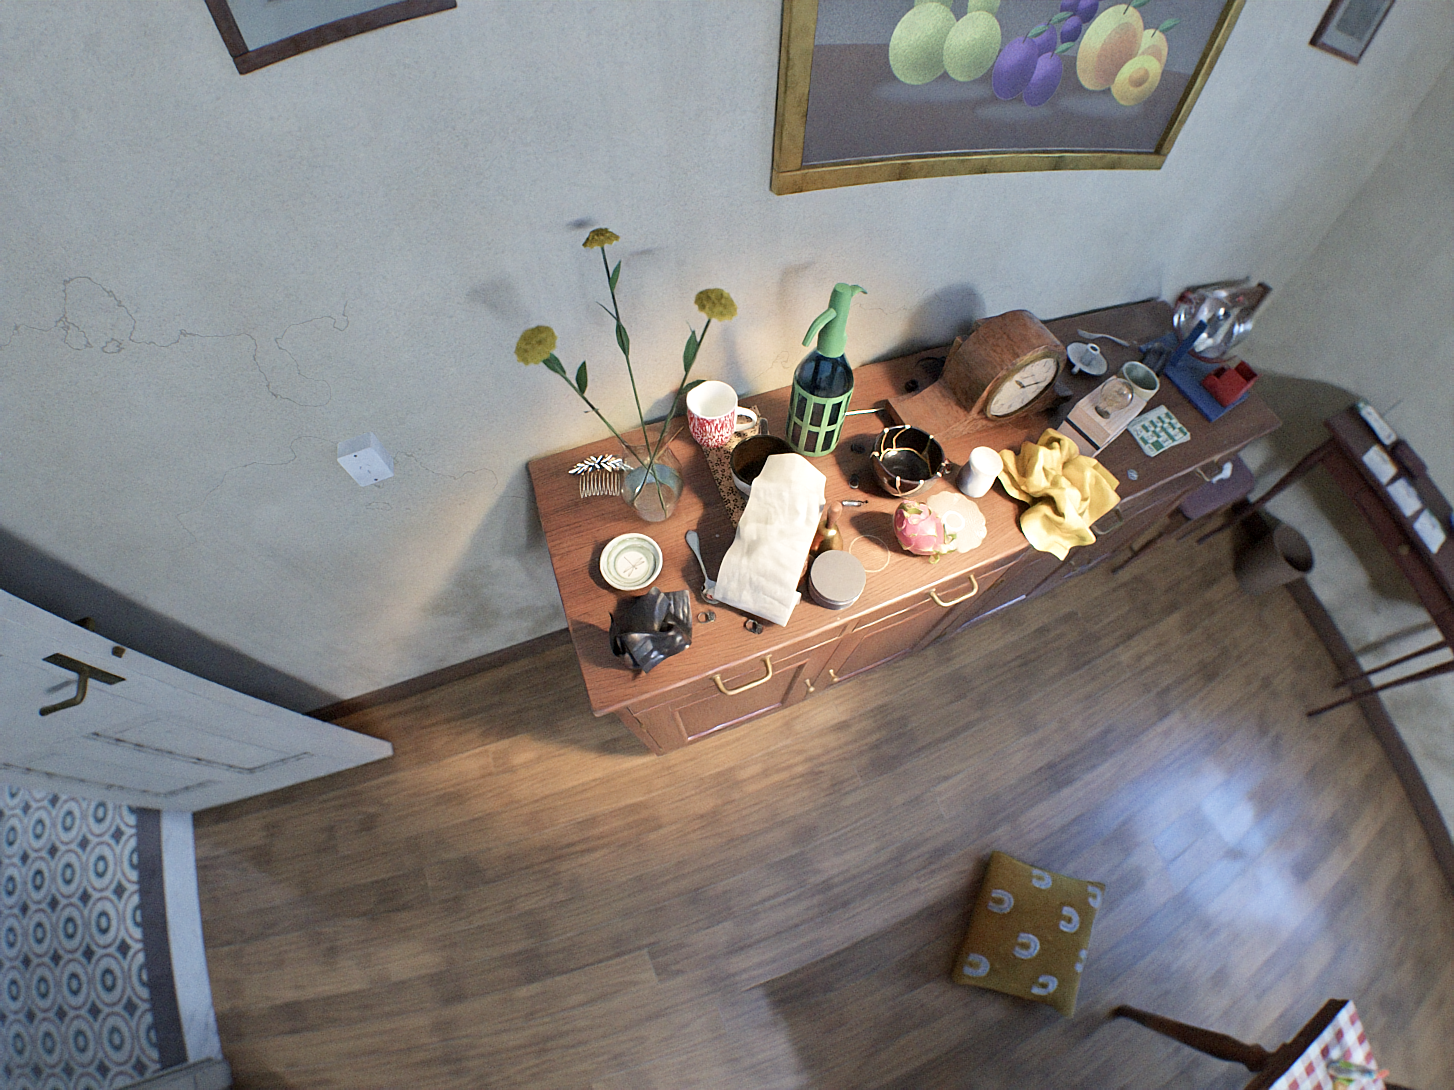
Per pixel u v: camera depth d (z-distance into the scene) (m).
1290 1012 1.078
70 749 0.800
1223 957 1.203
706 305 0.522
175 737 0.947
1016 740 1.586
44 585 0.676
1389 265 1.136
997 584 1.167
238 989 1.141
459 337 0.717
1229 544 1.935
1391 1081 0.872
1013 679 1.683
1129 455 0.988
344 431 0.759
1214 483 1.516
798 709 1.645
